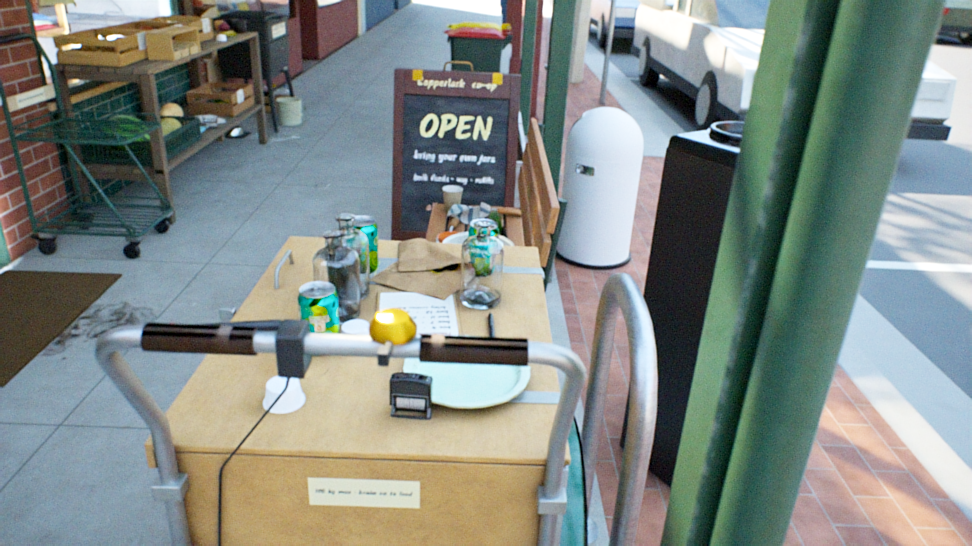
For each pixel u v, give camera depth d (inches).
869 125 20.34
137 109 165.50
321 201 159.97
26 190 120.17
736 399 27.78
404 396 40.24
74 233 123.47
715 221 66.28
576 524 49.67
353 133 218.56
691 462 30.99
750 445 26.01
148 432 83.13
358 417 40.71
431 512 39.76
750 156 25.73
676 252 71.19
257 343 29.29
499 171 117.99
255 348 29.39
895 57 19.49
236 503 39.43
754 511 26.62
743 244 26.03
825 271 22.34
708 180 66.03
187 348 29.18
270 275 57.28
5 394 88.47
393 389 39.99
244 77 209.20
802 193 22.42
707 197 66.52
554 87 111.93
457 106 115.76
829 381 24.21
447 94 115.09
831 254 22.08
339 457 38.27
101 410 86.49
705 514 30.29
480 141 116.95
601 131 124.17
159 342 29.07
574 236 132.71
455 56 205.79
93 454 79.18
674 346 74.04
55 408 86.40
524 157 103.13
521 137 153.42
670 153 69.28
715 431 28.50
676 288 72.16
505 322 52.01
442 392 42.80
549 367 46.65
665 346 75.16
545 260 70.39
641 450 47.17
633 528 50.25
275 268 55.10
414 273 57.83
